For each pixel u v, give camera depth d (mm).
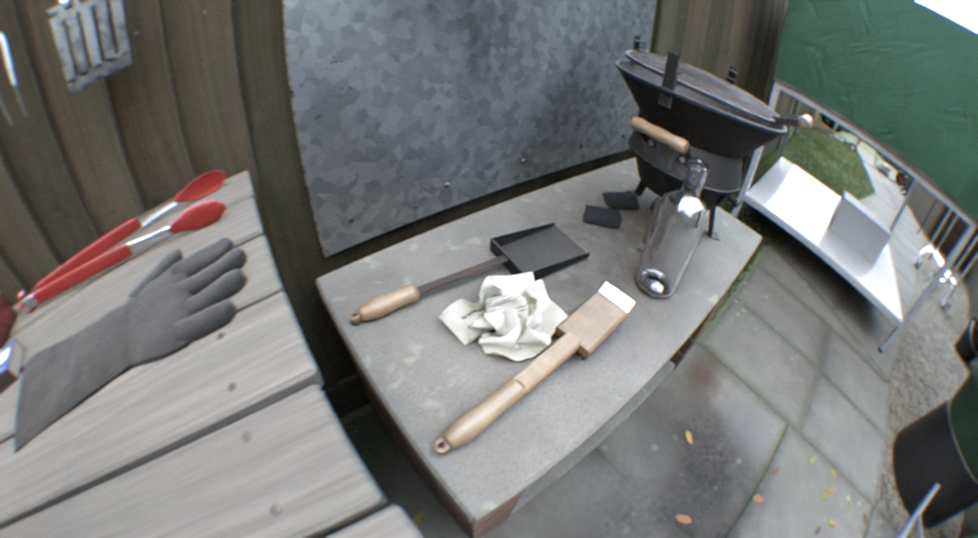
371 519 145
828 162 3508
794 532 576
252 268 271
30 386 113
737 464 793
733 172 553
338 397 839
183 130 333
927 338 1073
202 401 175
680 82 451
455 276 579
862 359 1027
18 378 116
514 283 575
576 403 449
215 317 216
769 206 1504
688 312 571
